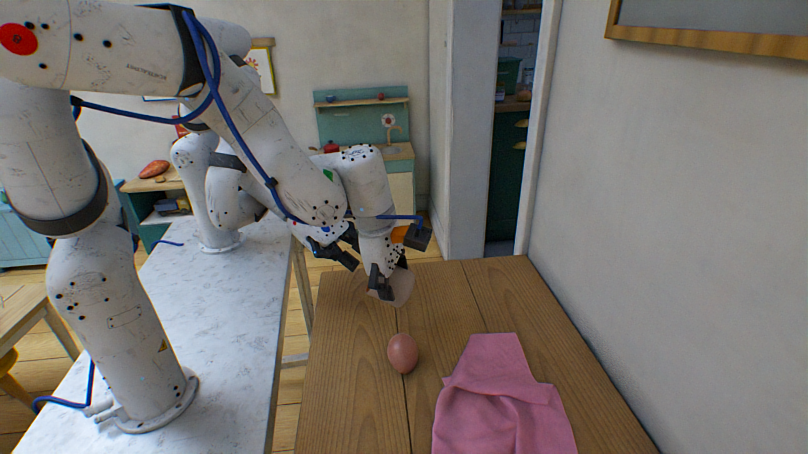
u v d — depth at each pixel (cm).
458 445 60.0
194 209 101.1
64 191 45.1
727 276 46.7
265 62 241.5
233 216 77.2
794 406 40.1
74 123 45.9
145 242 247.0
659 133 55.9
